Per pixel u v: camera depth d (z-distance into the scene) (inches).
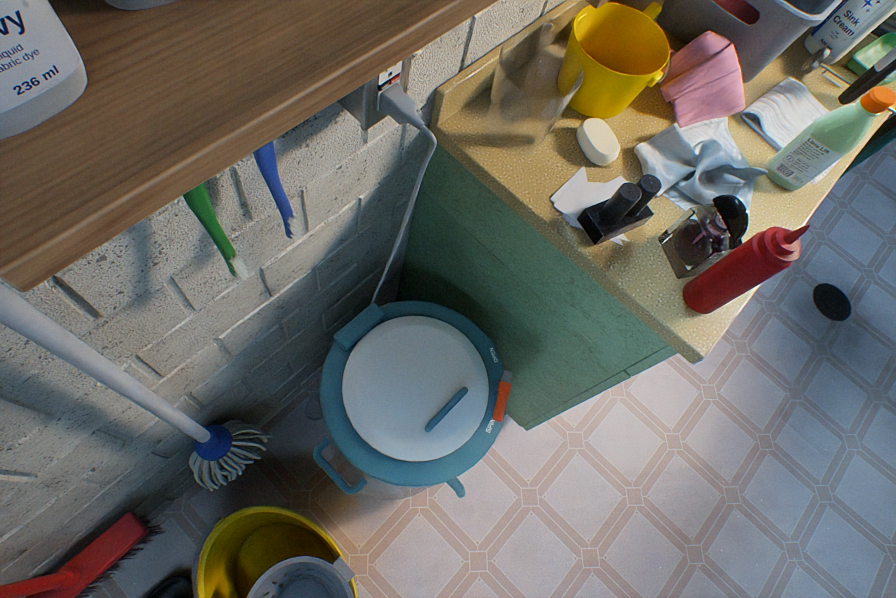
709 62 35.09
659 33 33.99
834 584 60.51
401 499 56.74
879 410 70.51
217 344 34.77
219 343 34.88
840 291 77.35
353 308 50.80
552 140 34.47
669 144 35.26
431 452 35.51
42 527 34.49
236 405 46.17
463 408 36.85
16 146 8.57
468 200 36.65
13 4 7.43
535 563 56.36
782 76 40.71
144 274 23.49
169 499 51.77
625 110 36.56
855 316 76.12
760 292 75.13
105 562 39.99
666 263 31.98
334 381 36.99
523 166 33.25
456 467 35.99
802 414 68.47
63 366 23.99
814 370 71.40
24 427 25.04
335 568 43.21
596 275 31.60
